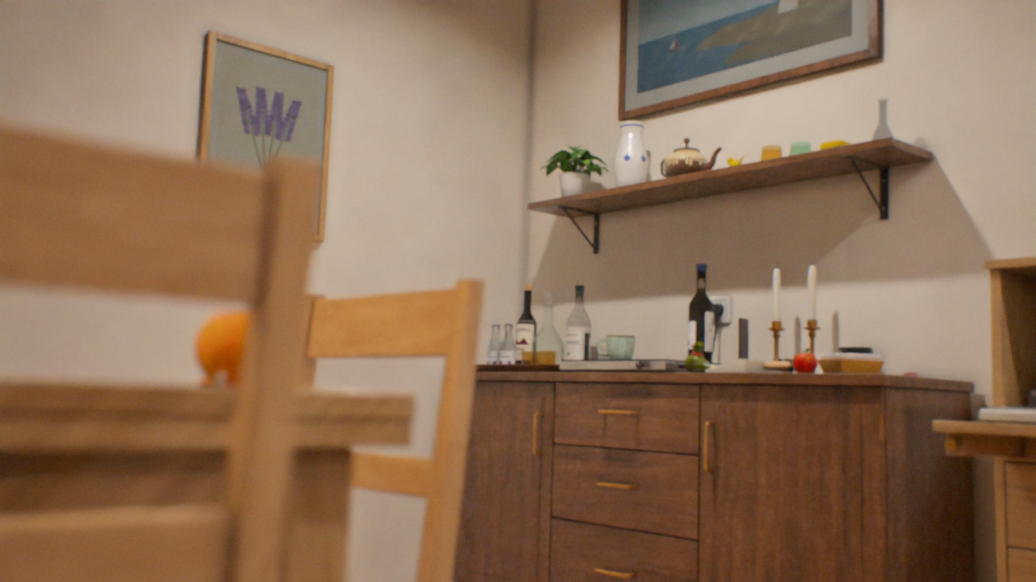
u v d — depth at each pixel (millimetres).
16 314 2763
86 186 593
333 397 870
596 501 2965
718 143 3339
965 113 2731
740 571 2571
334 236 3430
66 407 727
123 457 800
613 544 2899
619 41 3694
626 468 2891
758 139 3221
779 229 3128
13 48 2802
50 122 2852
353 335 1469
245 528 655
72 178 588
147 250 616
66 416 736
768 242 3153
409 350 1366
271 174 666
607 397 2974
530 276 3963
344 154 3477
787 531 2482
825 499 2415
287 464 672
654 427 2830
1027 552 2064
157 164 618
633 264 3564
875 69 2942
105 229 601
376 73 3586
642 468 2847
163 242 622
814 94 3085
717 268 3289
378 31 3603
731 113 3312
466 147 3836
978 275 2660
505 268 3928
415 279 3641
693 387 2742
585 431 3026
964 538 2551
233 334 952
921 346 2754
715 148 3346
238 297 653
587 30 3863
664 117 3527
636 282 3545
